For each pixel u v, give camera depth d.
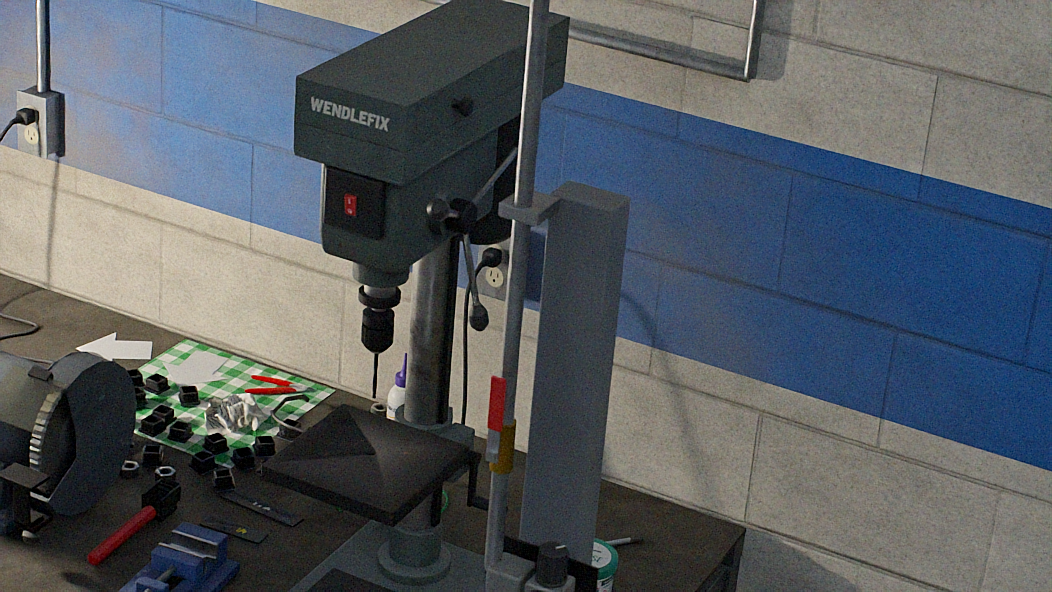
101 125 3.825
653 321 3.407
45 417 3.083
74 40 3.788
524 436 3.606
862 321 3.229
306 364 3.783
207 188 3.756
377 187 2.665
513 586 2.408
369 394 3.737
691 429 3.441
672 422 3.454
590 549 2.473
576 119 3.350
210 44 3.646
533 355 3.541
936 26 3.018
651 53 3.221
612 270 2.304
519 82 2.871
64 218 3.944
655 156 3.304
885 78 3.080
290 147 3.638
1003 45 2.980
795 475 3.376
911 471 3.275
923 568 3.322
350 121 2.630
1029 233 3.055
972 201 3.080
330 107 2.638
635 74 3.273
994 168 3.047
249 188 3.711
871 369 3.249
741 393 3.373
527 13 2.968
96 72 3.789
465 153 2.823
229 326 3.839
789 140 3.186
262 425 3.590
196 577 3.090
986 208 3.073
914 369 3.214
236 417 3.577
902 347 3.212
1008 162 3.034
